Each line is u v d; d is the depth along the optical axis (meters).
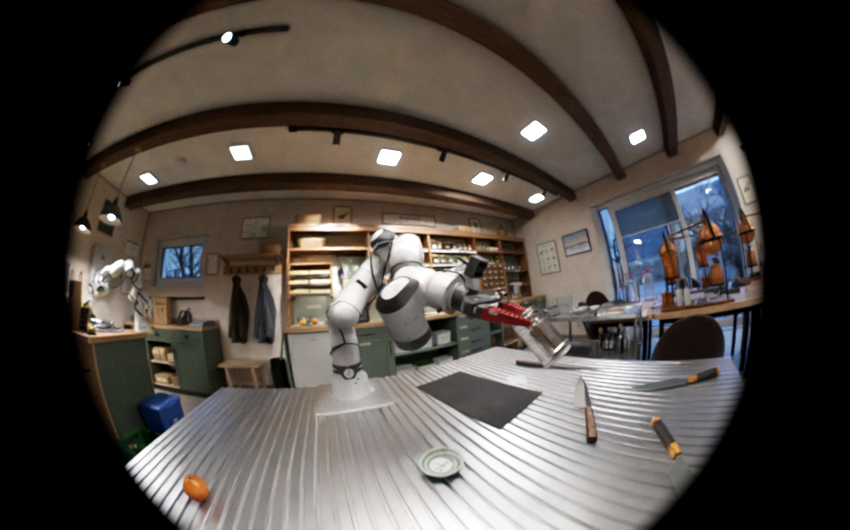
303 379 1.681
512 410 0.462
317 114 1.119
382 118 1.327
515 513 0.135
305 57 0.702
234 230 2.049
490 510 0.157
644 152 1.302
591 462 0.170
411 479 0.261
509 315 0.291
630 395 0.286
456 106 1.347
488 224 3.903
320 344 1.831
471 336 2.559
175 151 0.826
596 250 2.498
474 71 0.977
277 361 1.866
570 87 0.912
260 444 0.298
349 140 1.651
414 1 0.398
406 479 0.270
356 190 2.356
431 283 0.428
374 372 1.995
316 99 1.090
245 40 0.376
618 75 0.561
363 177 2.286
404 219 3.120
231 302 1.786
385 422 0.495
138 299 0.654
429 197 2.759
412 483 0.251
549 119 1.354
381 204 3.022
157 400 0.398
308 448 0.336
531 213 3.642
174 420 0.438
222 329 1.790
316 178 2.042
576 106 0.984
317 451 0.342
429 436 0.413
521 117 1.403
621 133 1.192
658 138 0.943
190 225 1.711
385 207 3.041
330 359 1.841
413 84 1.111
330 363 1.832
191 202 1.664
